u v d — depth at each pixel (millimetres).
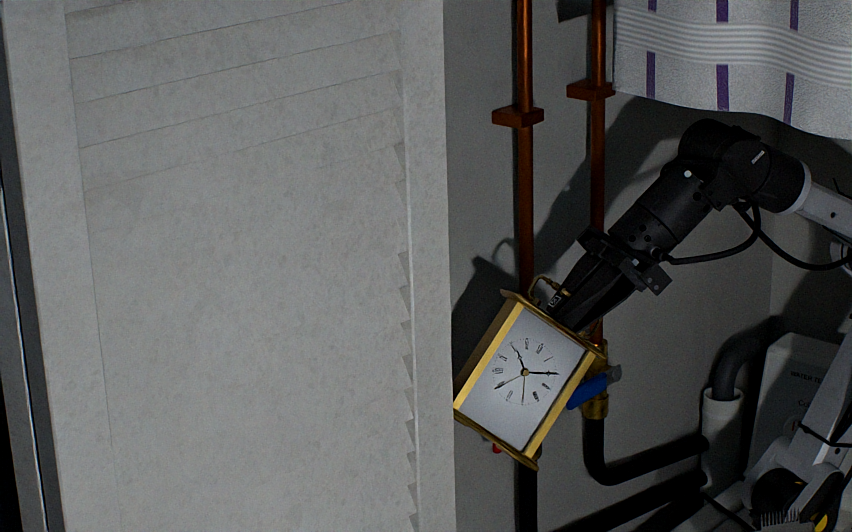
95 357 1073
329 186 1195
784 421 1948
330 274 1212
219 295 1148
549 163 1696
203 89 1097
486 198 1623
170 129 1090
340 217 1212
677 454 1974
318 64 1163
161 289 1105
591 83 1680
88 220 1051
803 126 1239
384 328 1266
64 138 1015
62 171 1020
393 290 1262
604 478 1849
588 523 1859
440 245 1283
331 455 1275
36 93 993
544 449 1809
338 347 1252
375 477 1312
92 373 1075
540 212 1702
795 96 1240
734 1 1257
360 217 1224
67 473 1080
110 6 1034
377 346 1275
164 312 1118
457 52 1537
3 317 1067
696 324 2024
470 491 1712
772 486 1664
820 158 2058
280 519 1249
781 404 1950
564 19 1661
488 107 1593
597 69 1669
